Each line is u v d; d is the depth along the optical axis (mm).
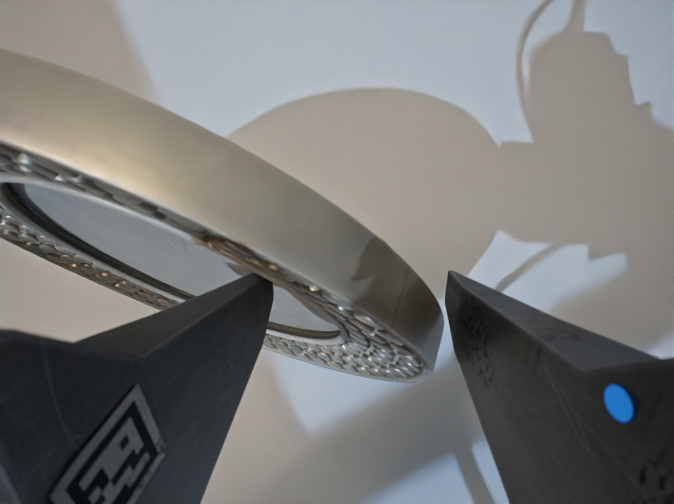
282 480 221
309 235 68
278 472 222
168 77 267
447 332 235
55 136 56
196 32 273
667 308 236
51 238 156
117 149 58
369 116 260
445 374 231
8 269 244
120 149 58
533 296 238
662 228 245
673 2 274
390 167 254
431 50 269
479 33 271
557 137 256
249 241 62
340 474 222
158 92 265
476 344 86
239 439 226
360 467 222
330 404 229
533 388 65
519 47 268
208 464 77
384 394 229
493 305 80
